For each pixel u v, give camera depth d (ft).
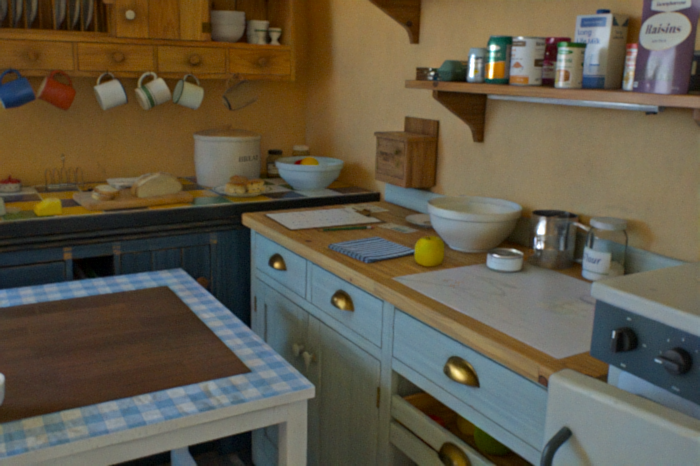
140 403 3.897
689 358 2.813
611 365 3.369
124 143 8.520
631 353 3.073
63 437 3.525
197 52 7.973
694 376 2.819
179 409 3.842
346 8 8.513
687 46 4.093
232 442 8.004
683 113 4.818
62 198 7.368
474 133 6.554
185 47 7.891
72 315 5.178
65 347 4.603
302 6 9.324
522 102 6.123
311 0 9.257
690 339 2.819
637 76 4.383
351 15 8.429
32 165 8.042
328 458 6.237
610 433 2.900
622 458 2.871
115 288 5.839
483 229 5.683
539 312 4.489
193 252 7.265
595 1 5.359
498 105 6.387
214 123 9.049
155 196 7.263
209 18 8.005
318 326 6.099
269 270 6.919
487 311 4.479
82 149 8.285
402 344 4.970
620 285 3.127
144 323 5.062
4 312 5.199
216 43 8.070
